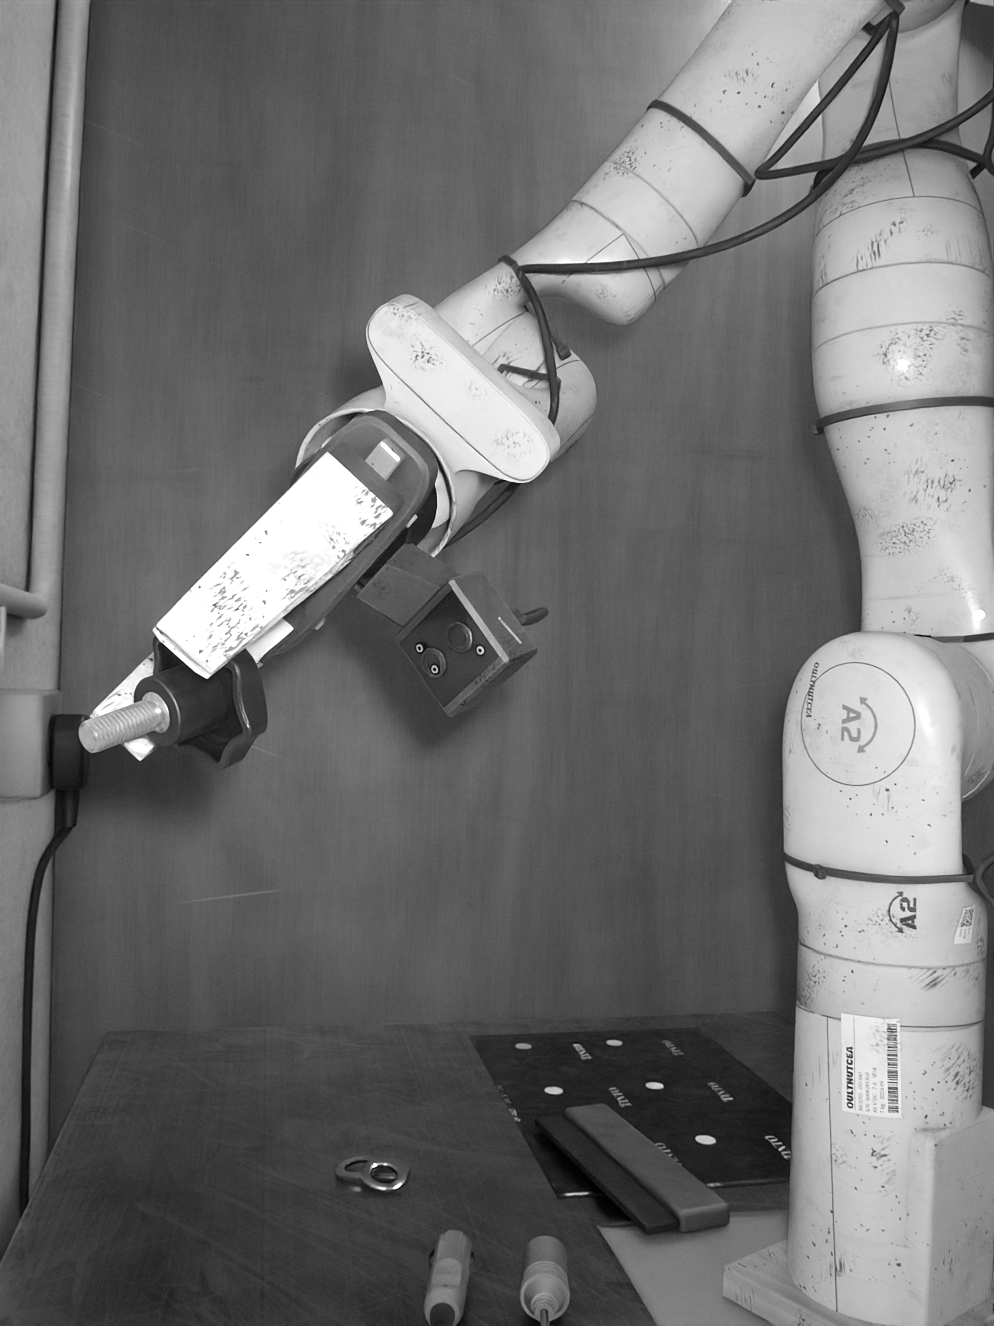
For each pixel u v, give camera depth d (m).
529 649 0.453
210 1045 0.971
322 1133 0.789
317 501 0.383
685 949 1.193
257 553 0.361
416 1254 0.624
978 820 1.262
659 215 0.577
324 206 1.129
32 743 0.743
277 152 1.121
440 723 1.145
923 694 0.523
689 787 1.196
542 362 0.591
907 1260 0.523
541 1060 0.958
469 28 1.160
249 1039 0.991
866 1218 0.531
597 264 0.550
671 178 0.574
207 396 1.105
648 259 0.536
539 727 1.165
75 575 1.079
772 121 0.572
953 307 0.547
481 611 0.447
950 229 0.550
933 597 0.590
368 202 1.138
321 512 0.382
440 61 1.154
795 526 1.223
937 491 0.571
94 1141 0.761
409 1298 0.578
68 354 1.067
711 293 1.208
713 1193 0.670
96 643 1.082
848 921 0.542
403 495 0.415
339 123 1.133
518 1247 0.635
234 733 0.370
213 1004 1.099
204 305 1.105
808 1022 0.561
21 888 0.934
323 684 1.123
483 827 1.153
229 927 1.103
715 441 1.207
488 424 0.453
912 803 0.525
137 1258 0.608
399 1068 0.929
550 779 1.167
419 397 0.458
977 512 0.574
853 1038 0.537
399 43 1.146
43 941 1.032
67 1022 1.072
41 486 0.923
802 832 0.565
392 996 1.133
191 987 1.095
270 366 1.117
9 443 0.846
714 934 1.200
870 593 0.617
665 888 1.190
